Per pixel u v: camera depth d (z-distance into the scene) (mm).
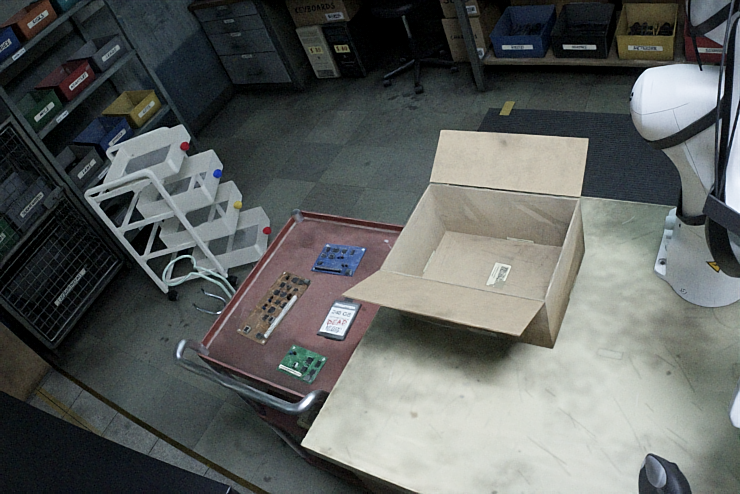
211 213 2624
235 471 1912
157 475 692
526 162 969
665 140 673
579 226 919
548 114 2755
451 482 770
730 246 472
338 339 1217
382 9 3060
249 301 1401
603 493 681
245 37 3660
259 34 3578
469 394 865
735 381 714
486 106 2980
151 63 3507
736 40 448
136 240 3196
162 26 3535
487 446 792
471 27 3168
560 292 859
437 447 818
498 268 1021
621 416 749
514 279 991
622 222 998
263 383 1189
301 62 3812
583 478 706
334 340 1226
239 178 3284
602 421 755
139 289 2857
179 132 2410
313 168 3100
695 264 792
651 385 764
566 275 879
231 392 2183
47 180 2709
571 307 912
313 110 3560
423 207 1043
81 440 775
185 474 681
